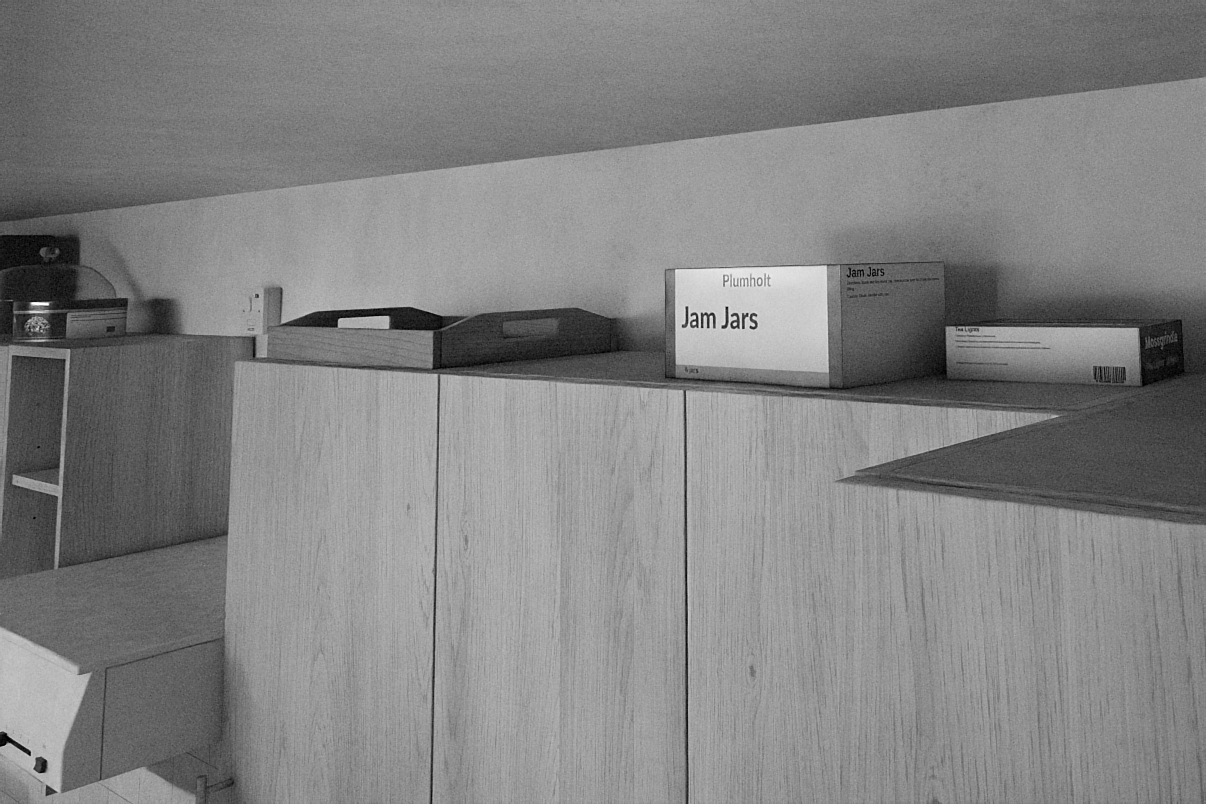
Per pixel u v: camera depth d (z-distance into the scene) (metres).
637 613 1.067
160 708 1.472
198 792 1.458
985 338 1.043
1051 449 0.664
